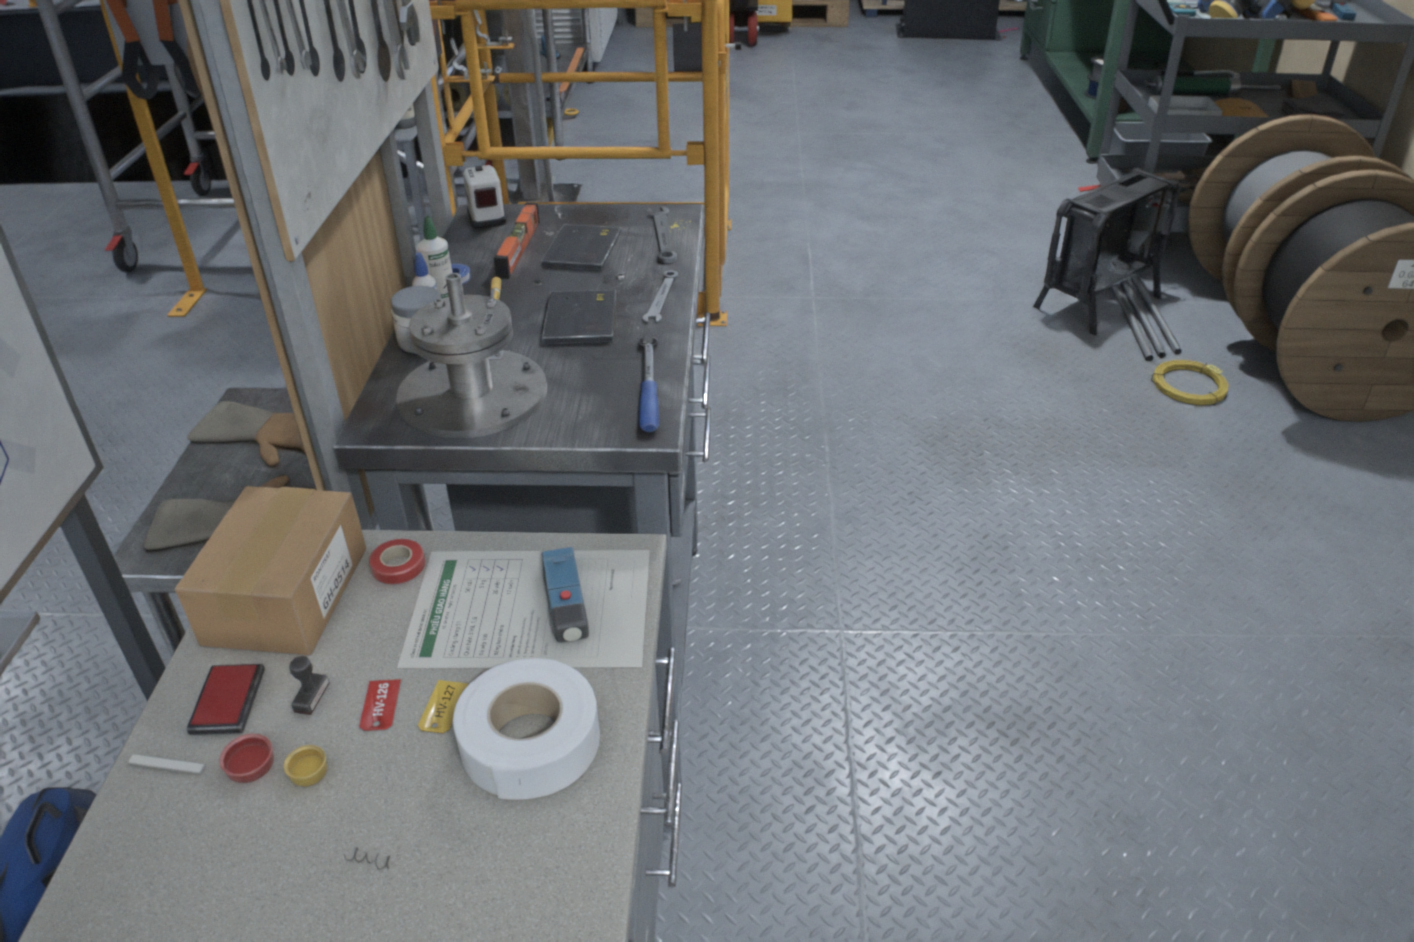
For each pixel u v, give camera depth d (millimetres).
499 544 1482
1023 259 3765
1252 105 3532
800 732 2155
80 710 2210
